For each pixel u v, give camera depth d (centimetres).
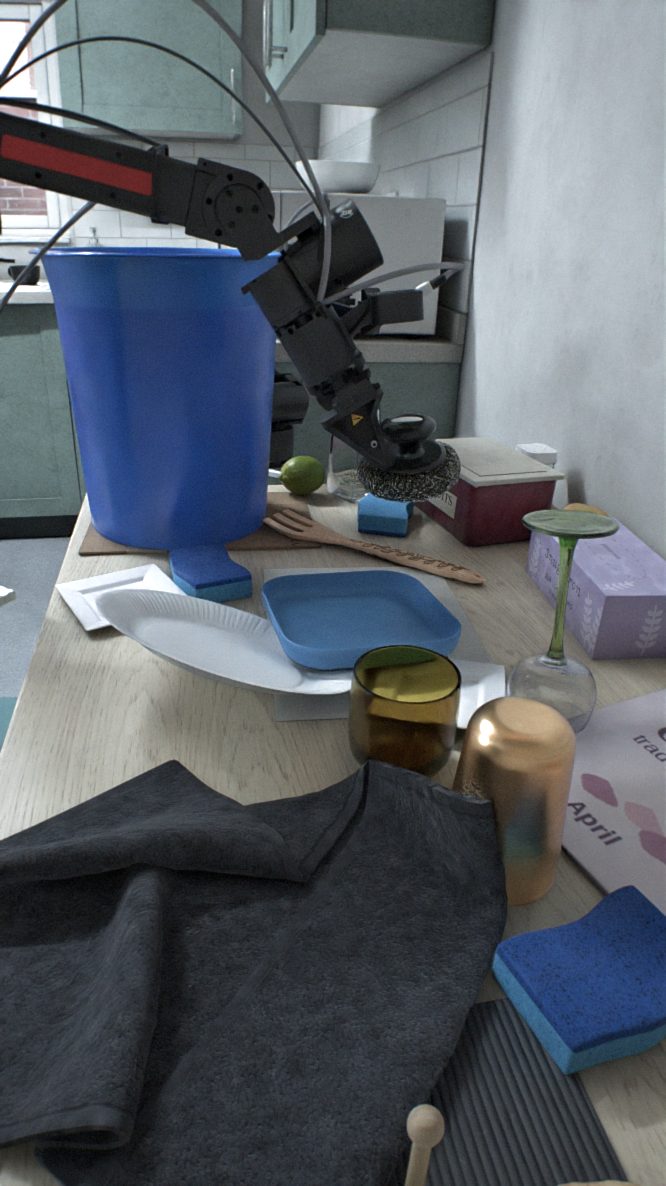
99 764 54.0
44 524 279.8
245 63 266.8
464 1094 33.4
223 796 50.2
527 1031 36.3
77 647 68.7
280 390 112.1
